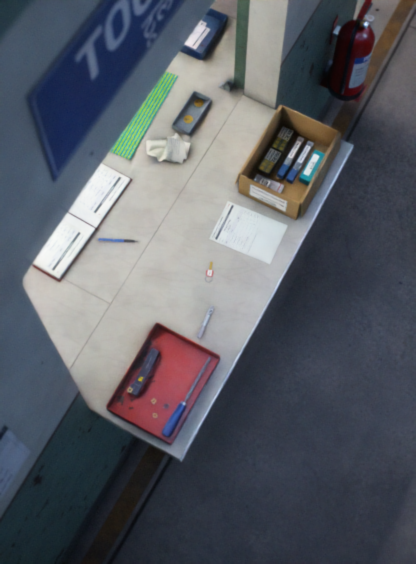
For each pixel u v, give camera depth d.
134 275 2.657
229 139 2.874
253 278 2.650
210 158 2.842
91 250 2.696
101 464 2.947
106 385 2.501
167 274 2.658
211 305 2.598
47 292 2.633
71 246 2.681
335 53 3.322
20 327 1.650
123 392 2.488
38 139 1.356
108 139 1.638
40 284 2.645
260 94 2.906
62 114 1.389
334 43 3.444
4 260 1.442
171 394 2.485
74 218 2.730
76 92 1.400
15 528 2.272
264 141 2.782
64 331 2.576
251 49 2.717
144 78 1.667
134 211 2.756
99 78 1.460
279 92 2.885
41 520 2.506
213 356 2.535
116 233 2.722
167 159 2.831
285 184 2.792
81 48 1.341
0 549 2.225
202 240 2.709
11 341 1.638
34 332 1.735
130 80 1.604
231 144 2.865
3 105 1.201
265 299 2.619
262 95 2.905
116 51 1.473
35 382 1.882
